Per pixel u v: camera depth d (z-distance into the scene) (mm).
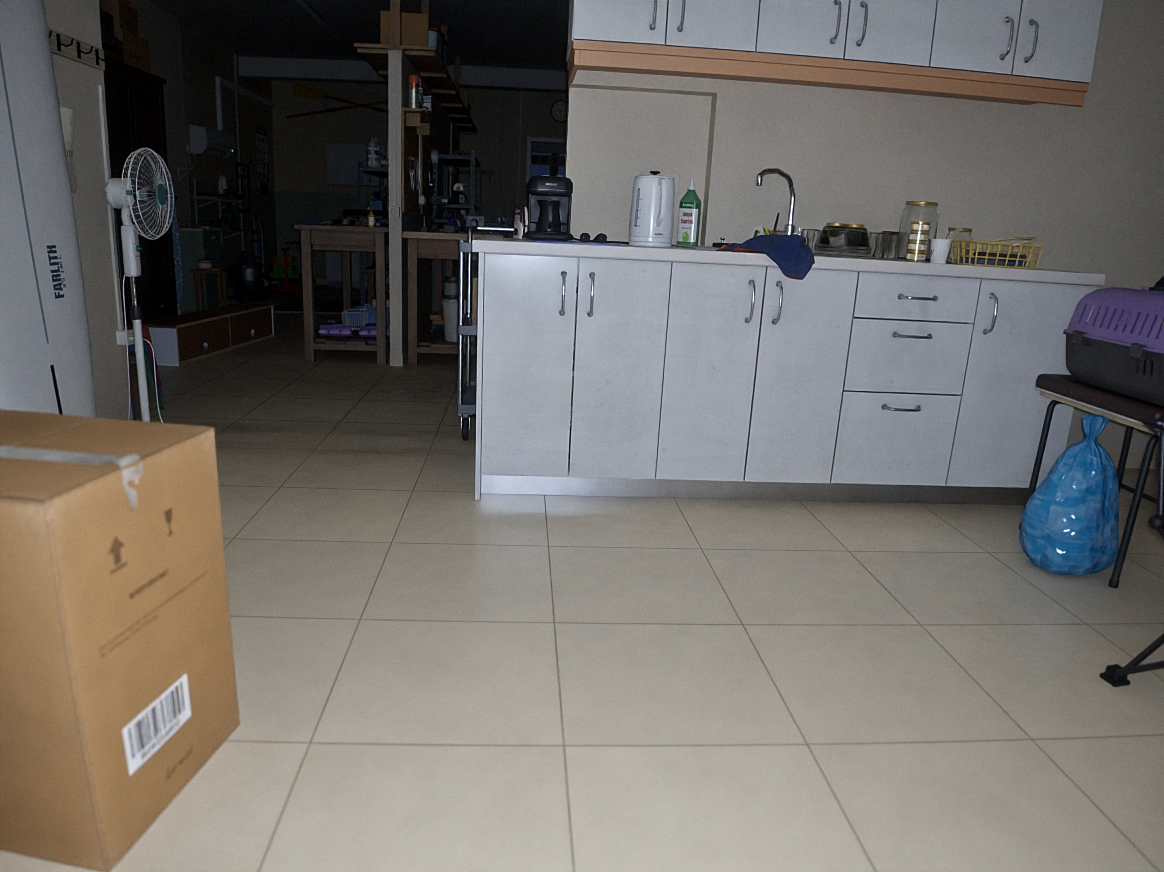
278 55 8977
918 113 3089
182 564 1258
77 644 1028
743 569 2294
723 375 2697
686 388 2702
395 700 1588
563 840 1240
